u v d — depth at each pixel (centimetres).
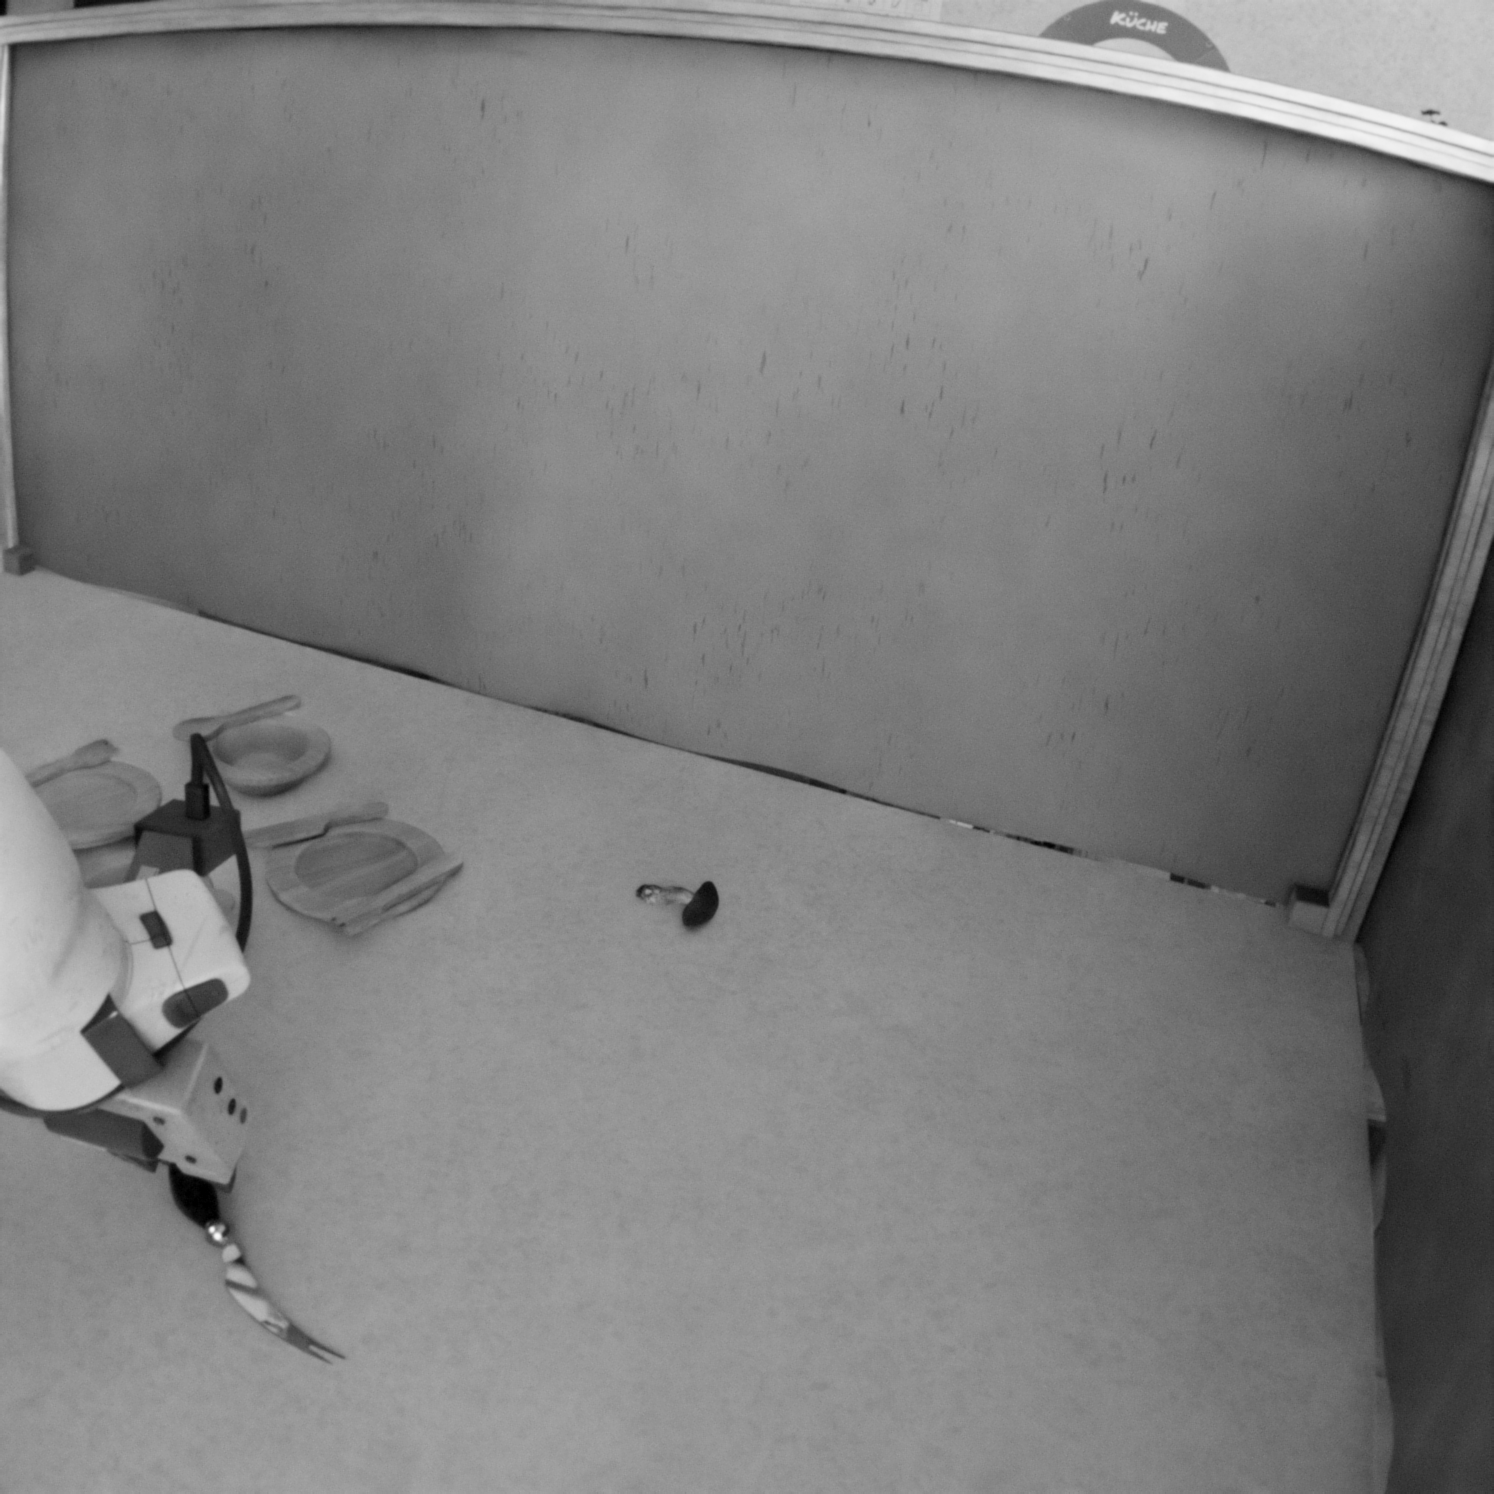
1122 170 87.5
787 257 98.1
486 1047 78.8
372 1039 77.8
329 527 121.0
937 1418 57.9
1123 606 100.5
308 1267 61.1
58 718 107.3
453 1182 68.4
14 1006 43.9
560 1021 82.1
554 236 102.8
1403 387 86.8
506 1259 64.0
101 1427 49.5
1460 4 138.1
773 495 106.2
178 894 54.1
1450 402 85.8
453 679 123.0
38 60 111.7
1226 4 148.3
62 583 133.8
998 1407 58.8
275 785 100.4
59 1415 49.4
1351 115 77.5
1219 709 101.2
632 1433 55.4
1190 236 88.1
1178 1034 88.0
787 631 110.8
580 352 106.4
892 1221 70.0
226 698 114.9
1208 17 149.8
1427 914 82.2
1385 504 90.4
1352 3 142.9
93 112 112.0
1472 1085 63.3
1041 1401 59.3
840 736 112.7
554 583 115.6
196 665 120.1
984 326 95.0
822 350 100.5
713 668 113.6
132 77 109.6
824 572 107.8
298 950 84.5
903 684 108.4
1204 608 98.6
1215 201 86.5
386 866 94.0
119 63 109.3
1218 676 100.3
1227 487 94.5
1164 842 107.1
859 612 107.8
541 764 111.7
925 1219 70.3
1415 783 95.6
